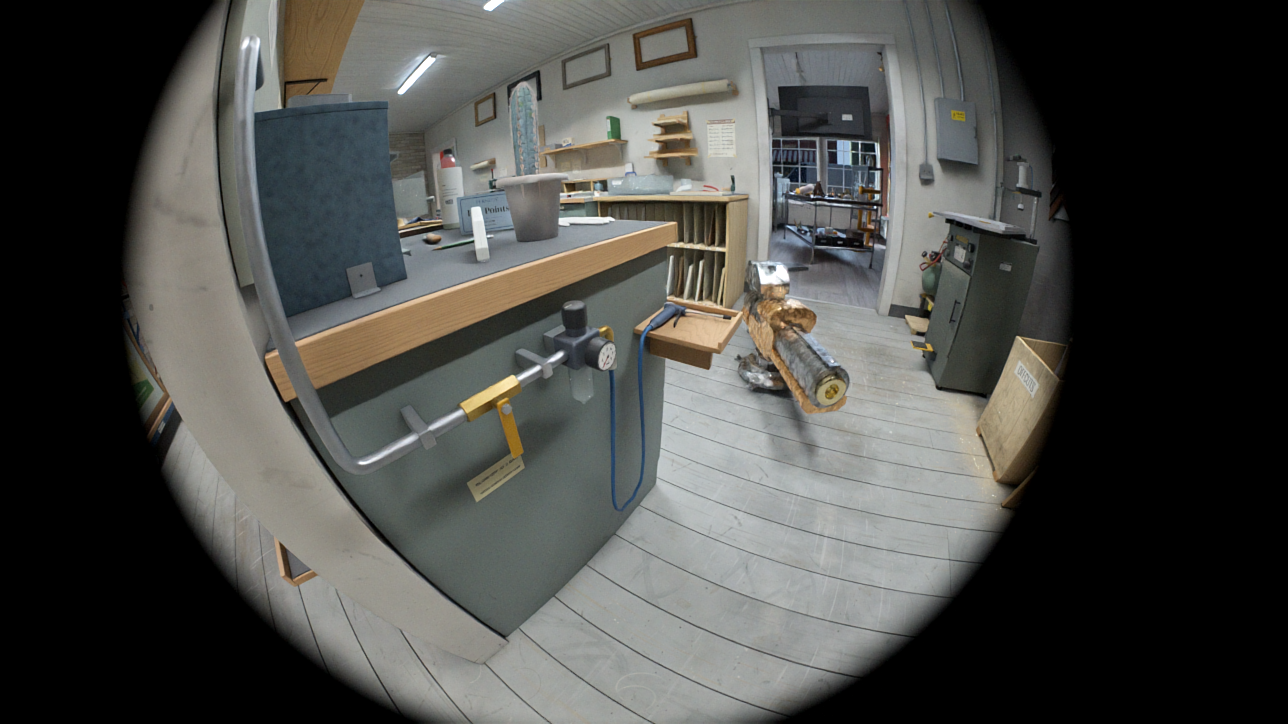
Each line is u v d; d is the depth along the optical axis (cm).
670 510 84.6
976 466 52.1
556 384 48.5
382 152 31.3
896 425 91.8
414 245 68.6
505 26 232.5
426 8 169.8
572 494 56.7
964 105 99.8
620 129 304.3
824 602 40.7
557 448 50.8
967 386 86.7
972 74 88.5
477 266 40.4
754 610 45.9
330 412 22.1
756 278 158.5
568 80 323.8
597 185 304.5
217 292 12.6
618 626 48.3
